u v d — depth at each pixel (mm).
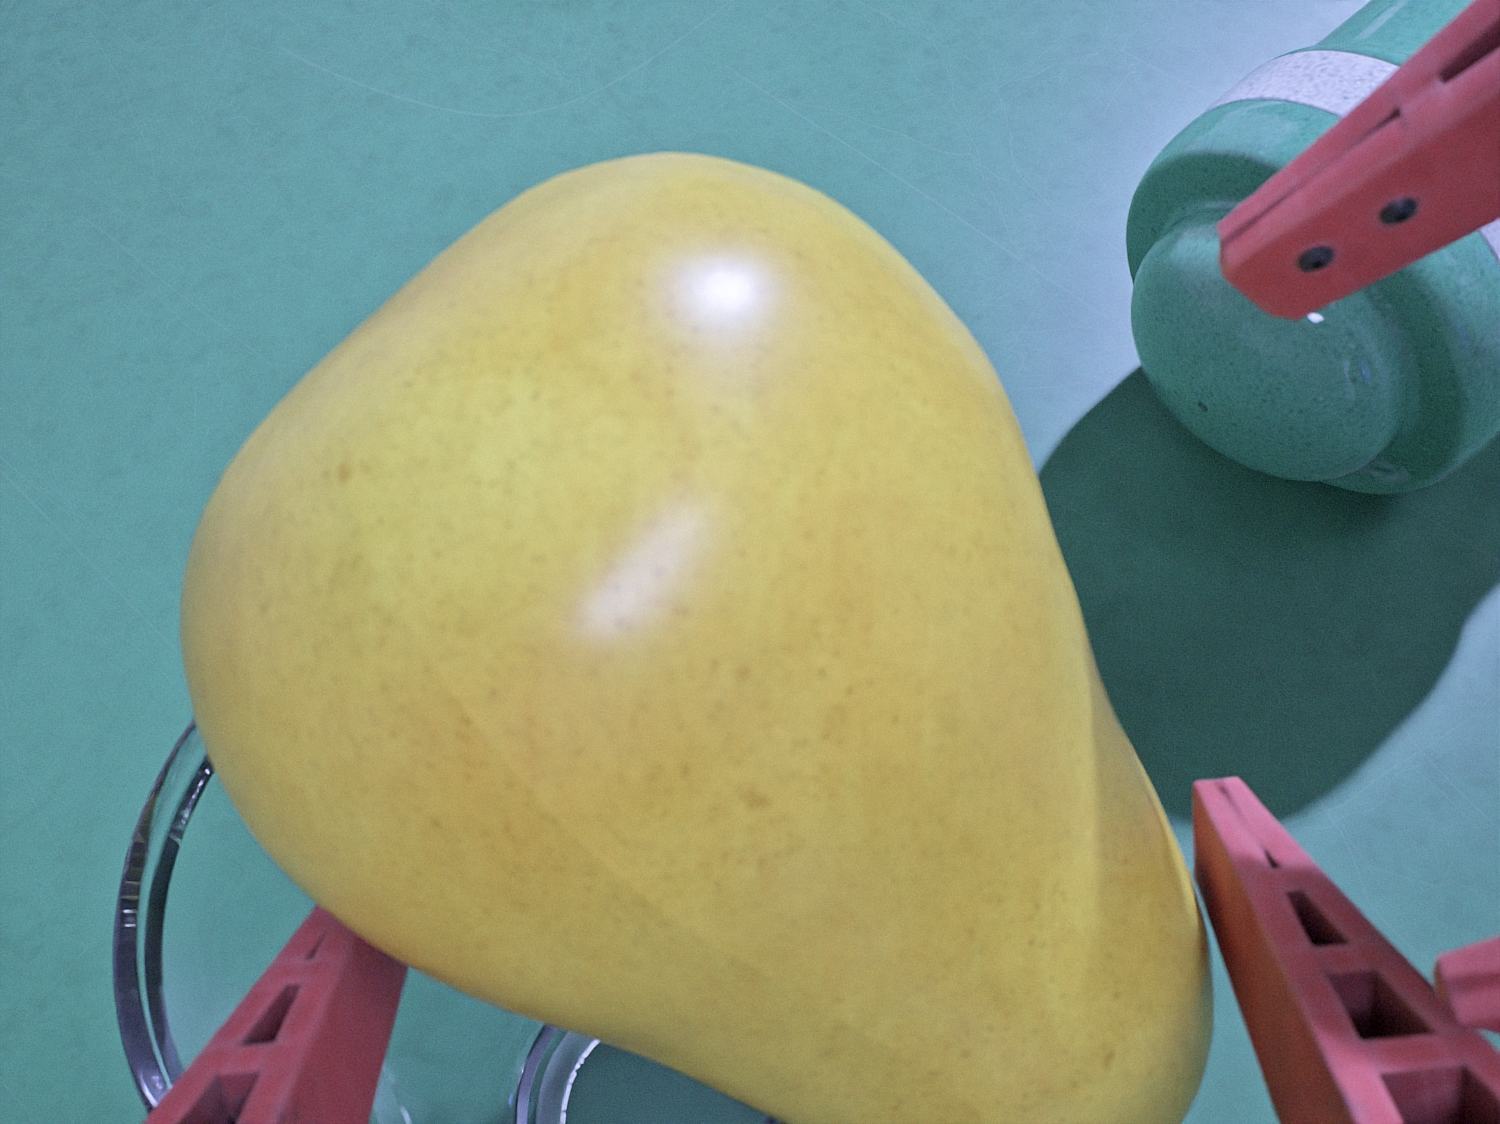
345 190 437
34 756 368
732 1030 118
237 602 109
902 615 107
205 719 117
